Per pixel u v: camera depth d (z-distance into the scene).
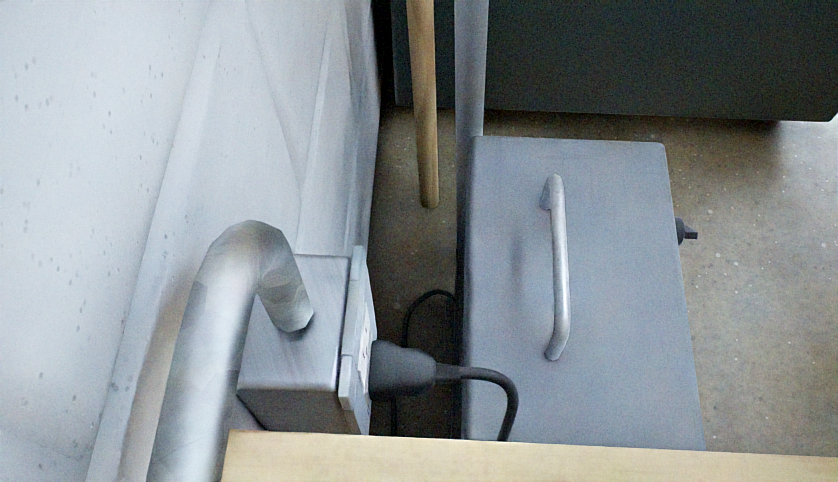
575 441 0.469
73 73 0.167
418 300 0.863
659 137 0.987
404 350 0.375
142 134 0.207
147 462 0.220
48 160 0.158
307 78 0.457
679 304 0.515
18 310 0.149
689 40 0.825
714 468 0.280
